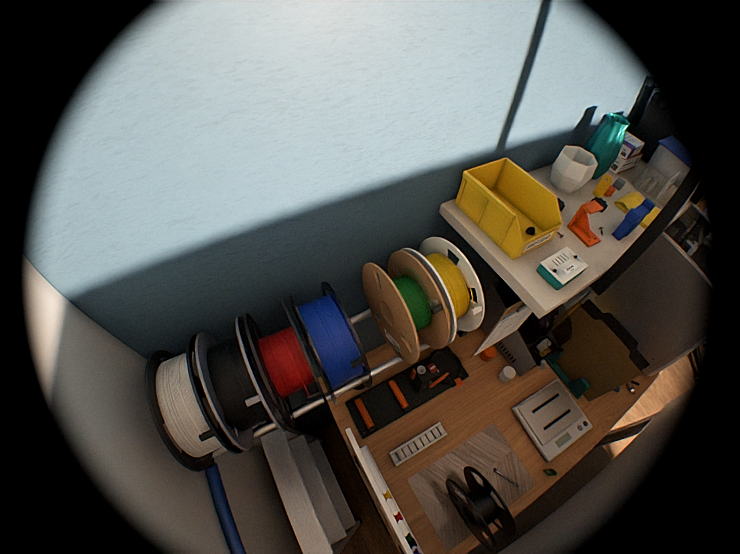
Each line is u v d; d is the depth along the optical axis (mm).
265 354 452
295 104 337
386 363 583
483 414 936
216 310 526
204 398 401
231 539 472
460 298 528
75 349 333
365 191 493
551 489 1228
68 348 319
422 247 624
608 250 550
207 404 402
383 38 325
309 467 1083
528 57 439
